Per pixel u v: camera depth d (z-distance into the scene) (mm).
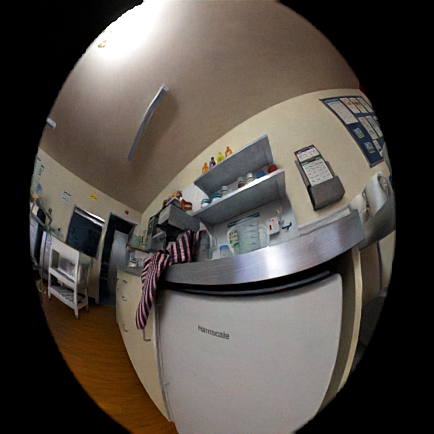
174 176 1979
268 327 135
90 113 524
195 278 221
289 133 749
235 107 1051
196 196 1346
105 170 1471
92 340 359
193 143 1471
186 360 201
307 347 77
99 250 1688
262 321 145
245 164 859
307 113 624
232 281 171
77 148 744
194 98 956
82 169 1151
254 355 128
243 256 171
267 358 112
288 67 477
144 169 1731
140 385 298
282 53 369
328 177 430
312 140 581
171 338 257
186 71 684
